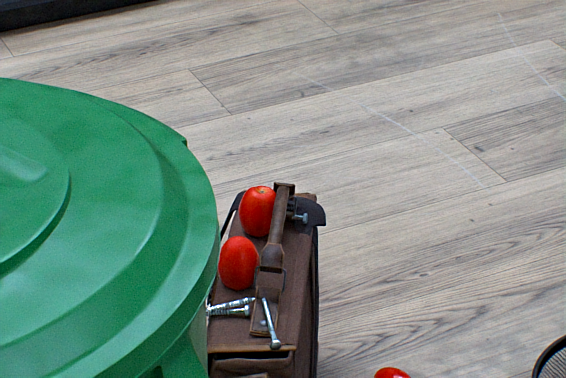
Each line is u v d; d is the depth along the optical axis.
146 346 1.034
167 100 2.911
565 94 2.884
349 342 2.181
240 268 1.732
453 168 2.636
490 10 3.261
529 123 2.781
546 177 2.598
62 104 1.304
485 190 2.564
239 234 1.876
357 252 2.399
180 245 1.134
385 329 2.208
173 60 3.076
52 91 1.328
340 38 3.150
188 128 2.802
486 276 2.326
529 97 2.877
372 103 2.873
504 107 2.842
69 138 1.247
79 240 1.101
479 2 3.303
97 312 1.034
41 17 3.256
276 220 1.763
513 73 2.974
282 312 1.734
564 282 2.305
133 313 1.056
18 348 0.990
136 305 1.061
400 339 2.184
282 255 1.726
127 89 2.960
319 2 3.329
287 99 2.899
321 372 2.119
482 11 3.257
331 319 2.235
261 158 2.689
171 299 1.074
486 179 2.598
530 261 2.361
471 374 2.105
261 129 2.790
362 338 2.189
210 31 3.203
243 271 1.734
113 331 1.037
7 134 1.236
